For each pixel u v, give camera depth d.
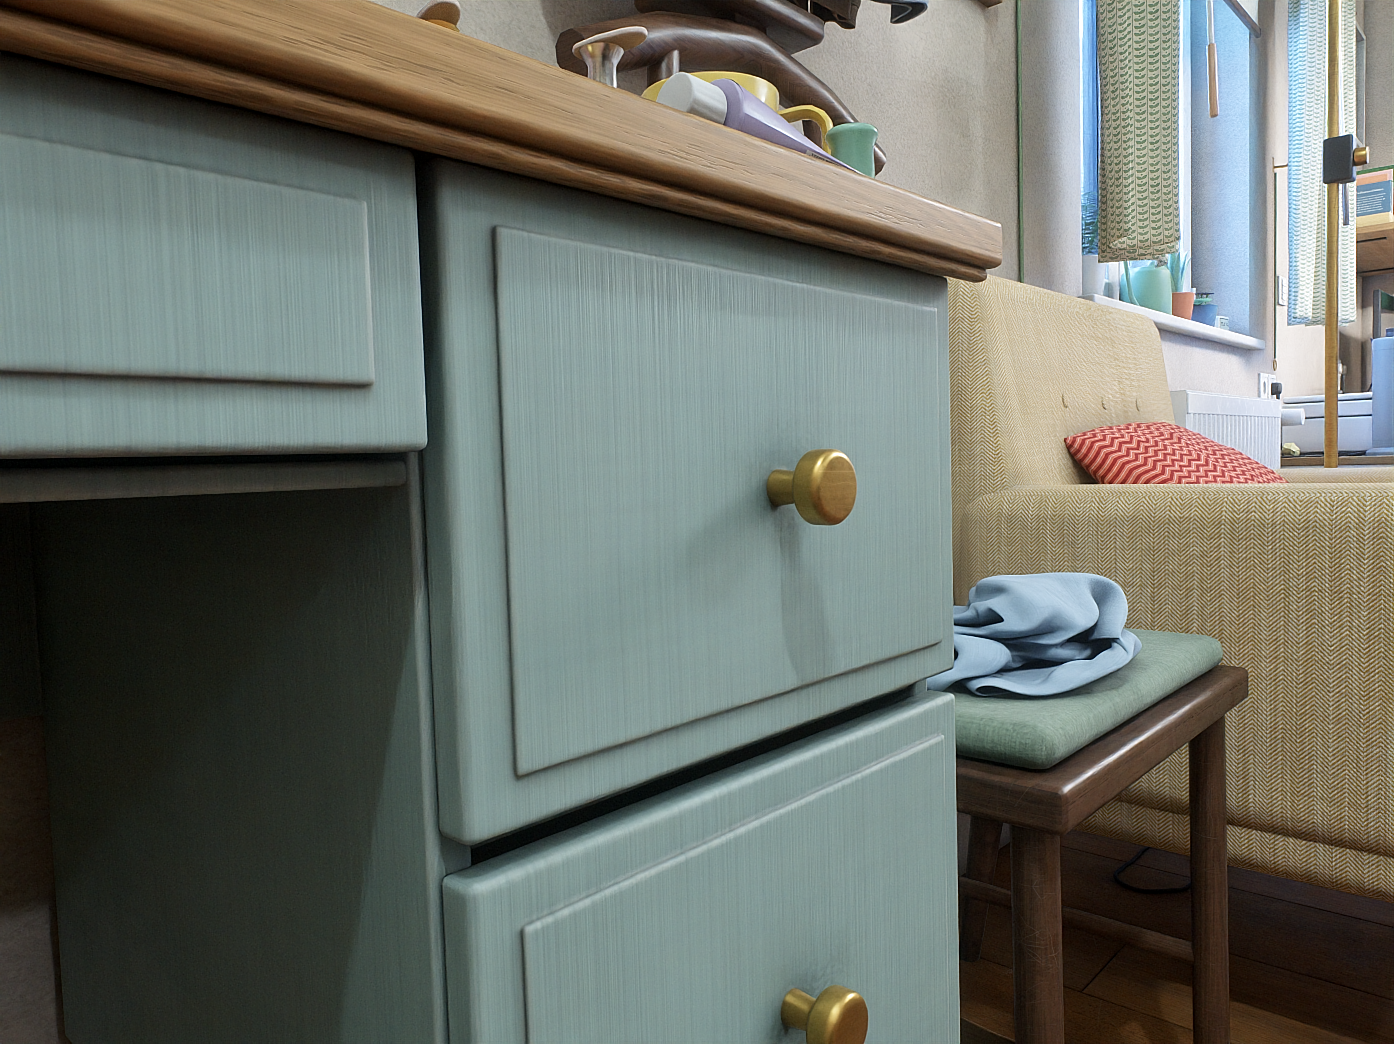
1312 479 1.479
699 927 0.369
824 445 0.424
